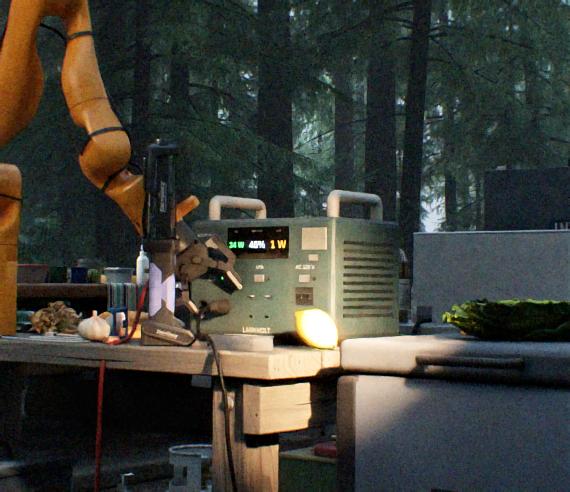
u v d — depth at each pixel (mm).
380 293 2164
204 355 1880
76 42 2114
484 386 1661
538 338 1787
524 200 3107
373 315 2143
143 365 1958
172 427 6663
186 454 3274
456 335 1977
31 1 2086
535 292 3044
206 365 1877
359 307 2107
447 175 28857
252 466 1868
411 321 3490
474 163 28563
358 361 1779
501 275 3103
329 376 1969
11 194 2308
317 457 3535
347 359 1790
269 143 17163
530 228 3098
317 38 19792
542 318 1780
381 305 2164
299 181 21410
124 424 6885
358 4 20535
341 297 2065
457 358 1636
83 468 5303
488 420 1648
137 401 6829
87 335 2132
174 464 3303
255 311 2146
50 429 6694
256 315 2145
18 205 2312
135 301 6187
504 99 20804
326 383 1962
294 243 2099
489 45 19381
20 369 2917
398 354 1737
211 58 16756
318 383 1945
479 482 1653
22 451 2636
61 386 7209
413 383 1727
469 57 27679
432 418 1701
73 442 6160
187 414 6599
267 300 2131
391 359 1744
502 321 1769
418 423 1714
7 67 2161
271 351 1901
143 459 5592
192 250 2123
